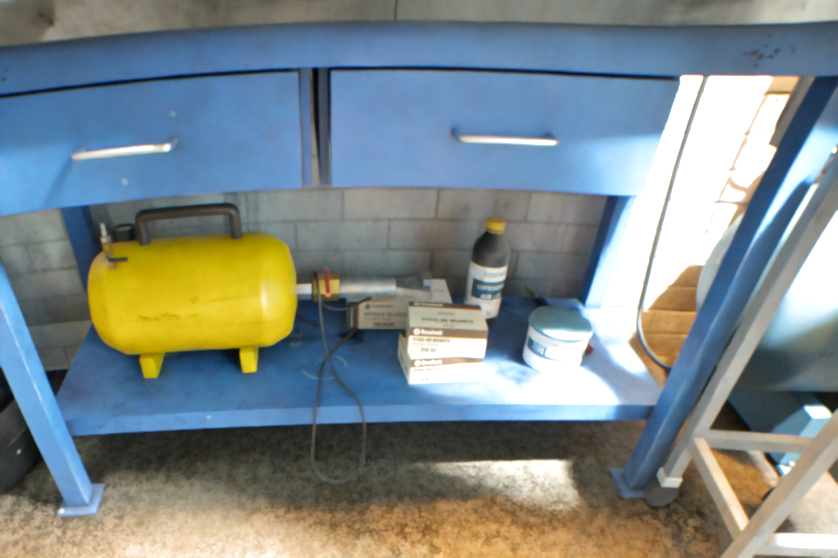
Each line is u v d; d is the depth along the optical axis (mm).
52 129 645
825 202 668
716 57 591
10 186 695
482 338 1043
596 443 1296
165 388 1133
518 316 1299
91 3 516
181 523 1162
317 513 1170
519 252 1325
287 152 686
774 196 708
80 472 1150
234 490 1219
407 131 666
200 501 1200
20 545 1133
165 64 599
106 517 1178
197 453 1300
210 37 580
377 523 1148
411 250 1327
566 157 685
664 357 1545
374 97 635
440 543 1111
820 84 631
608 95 625
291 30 578
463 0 522
